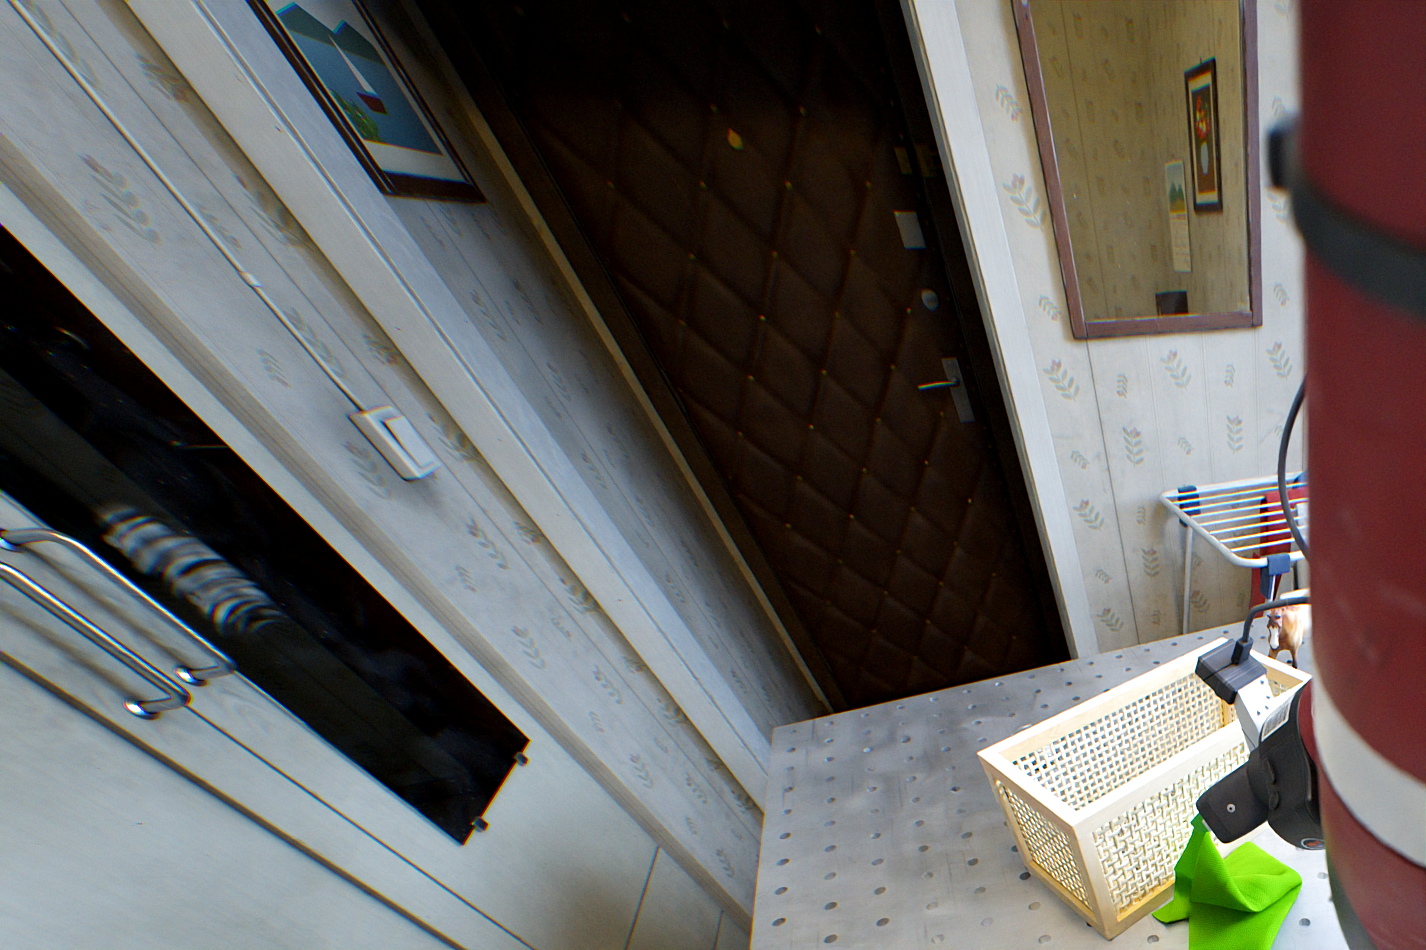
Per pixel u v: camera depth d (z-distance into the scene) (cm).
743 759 157.7
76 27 72.6
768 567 217.8
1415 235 6.0
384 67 118.3
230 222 82.7
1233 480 165.1
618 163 155.2
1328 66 6.1
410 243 99.6
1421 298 6.2
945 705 98.2
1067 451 145.7
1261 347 148.5
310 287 91.2
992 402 214.5
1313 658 13.7
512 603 109.0
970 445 220.1
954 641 258.6
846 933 66.3
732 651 185.5
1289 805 38.4
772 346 185.1
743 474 200.0
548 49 142.1
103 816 55.6
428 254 113.9
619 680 131.6
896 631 246.8
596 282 165.1
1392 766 12.5
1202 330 141.7
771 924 67.4
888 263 184.4
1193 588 179.4
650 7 143.9
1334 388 8.2
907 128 171.0
